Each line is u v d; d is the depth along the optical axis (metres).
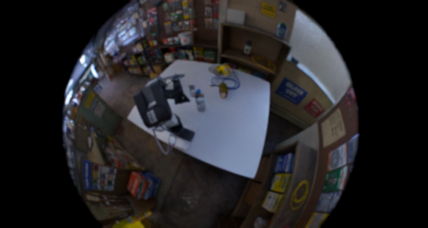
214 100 0.754
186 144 0.605
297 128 1.493
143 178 0.890
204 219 0.956
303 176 0.392
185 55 1.316
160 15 0.615
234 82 0.840
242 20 0.471
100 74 2.790
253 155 0.586
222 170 1.268
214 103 0.743
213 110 0.718
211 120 0.686
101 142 0.744
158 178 1.187
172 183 1.184
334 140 0.234
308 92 0.841
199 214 0.994
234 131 0.653
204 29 0.929
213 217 0.972
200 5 0.492
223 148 0.609
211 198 1.107
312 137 0.580
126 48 1.356
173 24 0.853
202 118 0.693
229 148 0.609
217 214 0.990
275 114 1.614
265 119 0.688
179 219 0.934
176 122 0.474
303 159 0.443
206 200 1.094
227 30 0.677
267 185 0.733
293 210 0.289
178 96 0.500
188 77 0.874
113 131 1.412
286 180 0.550
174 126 0.529
